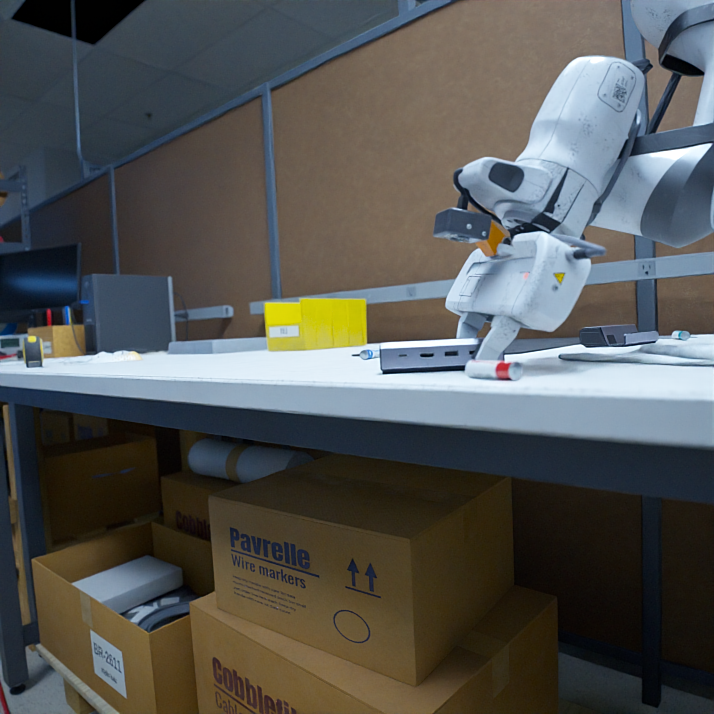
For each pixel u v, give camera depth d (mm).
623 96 495
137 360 1273
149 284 2005
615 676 1348
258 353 1321
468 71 1434
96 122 5243
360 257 1719
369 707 671
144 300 1989
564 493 1345
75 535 1747
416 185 1566
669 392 315
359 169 1697
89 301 1875
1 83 4299
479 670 729
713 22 523
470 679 712
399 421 443
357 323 1461
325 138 1781
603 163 508
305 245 1873
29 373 986
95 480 1778
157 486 1937
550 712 896
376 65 1627
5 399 1226
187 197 2315
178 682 1033
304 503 856
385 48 1601
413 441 490
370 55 1639
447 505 810
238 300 2133
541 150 506
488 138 1412
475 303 542
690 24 532
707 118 514
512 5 1341
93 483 1773
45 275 2654
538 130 521
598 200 515
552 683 901
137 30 3708
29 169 6029
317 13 3651
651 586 1215
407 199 1589
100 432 2136
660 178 515
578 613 1339
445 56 1475
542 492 1383
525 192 495
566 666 1406
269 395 544
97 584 1375
